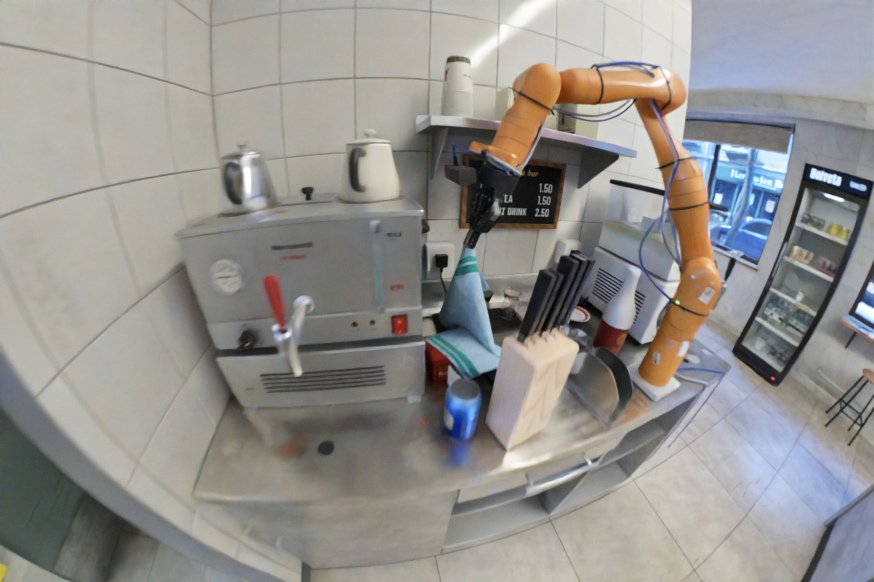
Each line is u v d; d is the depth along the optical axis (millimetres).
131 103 258
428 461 440
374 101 612
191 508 341
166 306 400
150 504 250
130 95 250
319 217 378
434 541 664
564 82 388
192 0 309
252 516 413
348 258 419
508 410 431
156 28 250
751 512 674
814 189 925
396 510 473
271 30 461
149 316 350
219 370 566
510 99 548
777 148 1432
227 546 394
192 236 340
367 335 493
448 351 602
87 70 154
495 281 924
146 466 272
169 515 279
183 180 444
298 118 590
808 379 1233
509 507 940
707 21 887
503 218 828
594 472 1037
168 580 526
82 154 189
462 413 429
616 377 515
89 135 193
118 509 239
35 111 100
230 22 420
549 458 443
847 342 874
